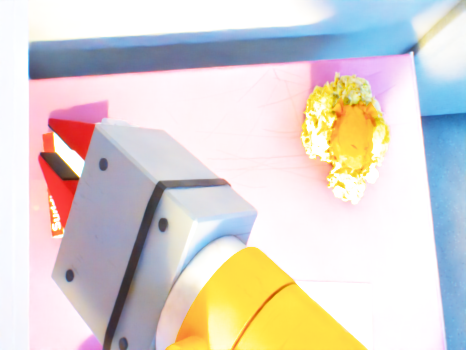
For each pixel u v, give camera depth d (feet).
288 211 2.080
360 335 2.020
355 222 2.091
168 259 0.862
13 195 0.506
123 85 2.113
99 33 2.294
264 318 0.778
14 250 0.500
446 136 4.708
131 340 0.906
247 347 0.759
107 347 0.934
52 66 2.630
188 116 2.111
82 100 2.093
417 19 2.474
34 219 2.011
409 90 2.190
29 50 2.406
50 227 2.011
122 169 0.934
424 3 2.304
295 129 2.132
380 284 2.061
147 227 0.881
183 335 0.807
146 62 2.698
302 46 2.682
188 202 0.872
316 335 0.764
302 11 2.267
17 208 0.511
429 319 2.053
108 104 2.097
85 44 2.398
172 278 0.856
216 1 2.099
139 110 2.102
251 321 0.788
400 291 2.062
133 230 0.913
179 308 0.833
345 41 2.669
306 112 1.997
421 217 2.112
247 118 2.126
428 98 4.063
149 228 0.890
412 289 2.066
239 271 0.832
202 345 0.776
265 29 2.422
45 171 1.189
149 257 0.888
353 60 2.195
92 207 0.978
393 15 2.402
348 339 0.782
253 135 2.117
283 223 2.072
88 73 2.778
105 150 0.963
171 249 0.859
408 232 2.099
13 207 0.505
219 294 0.807
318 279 2.048
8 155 0.495
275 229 2.066
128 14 2.139
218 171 2.086
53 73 2.729
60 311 1.967
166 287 0.863
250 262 0.853
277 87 2.154
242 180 2.087
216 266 0.851
